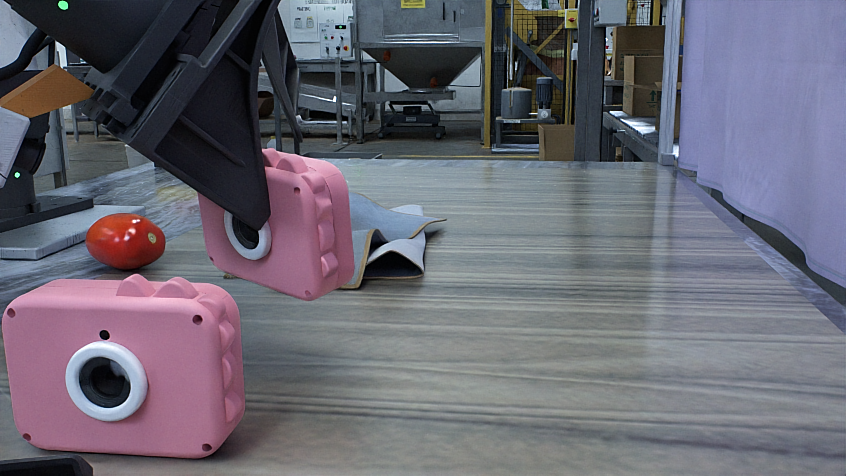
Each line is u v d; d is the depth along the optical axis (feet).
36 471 0.892
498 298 1.896
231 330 1.118
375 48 28.925
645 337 1.629
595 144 12.252
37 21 1.225
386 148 27.851
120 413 1.114
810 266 2.173
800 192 2.400
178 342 1.096
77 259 2.331
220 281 2.056
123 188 3.578
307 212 1.335
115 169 23.168
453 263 2.216
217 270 2.161
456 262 2.226
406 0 28.173
